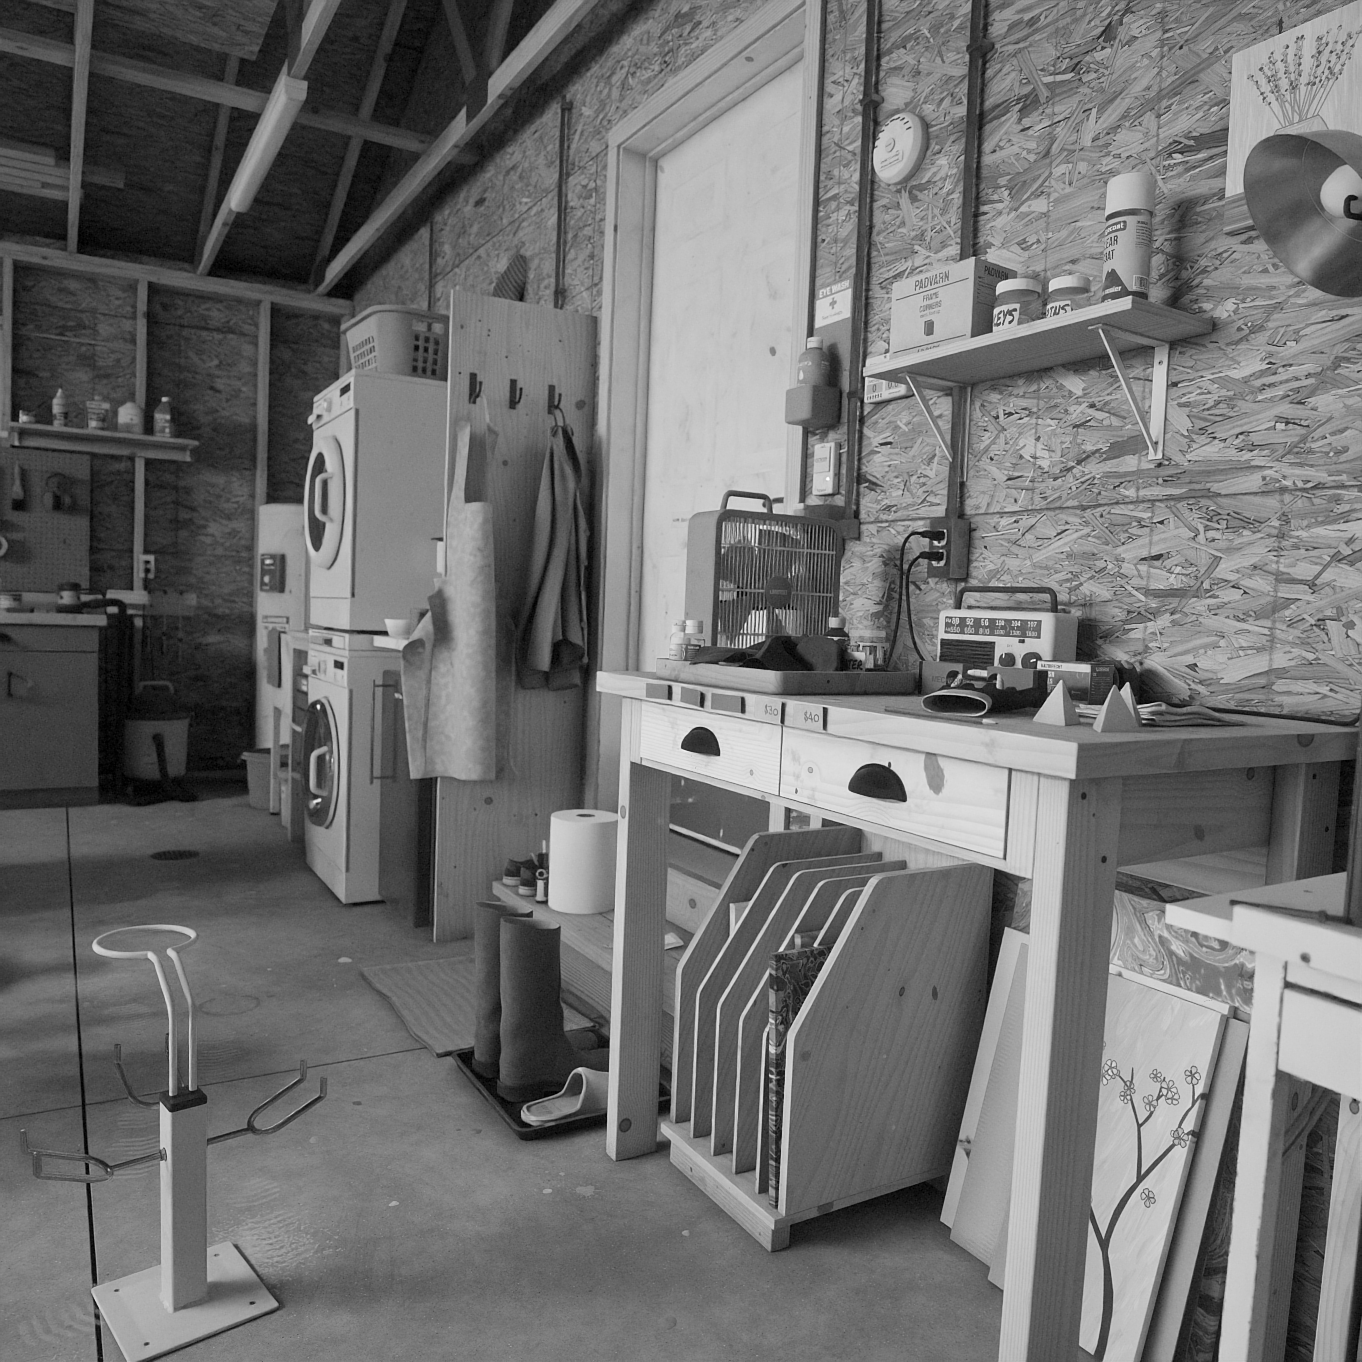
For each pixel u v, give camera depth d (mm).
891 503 2129
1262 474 1471
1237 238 1499
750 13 2558
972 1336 1488
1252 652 1484
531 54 3217
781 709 1437
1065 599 1762
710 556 1883
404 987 2763
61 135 4863
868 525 2189
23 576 5210
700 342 2965
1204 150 1542
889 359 1906
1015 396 1853
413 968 2904
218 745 5891
